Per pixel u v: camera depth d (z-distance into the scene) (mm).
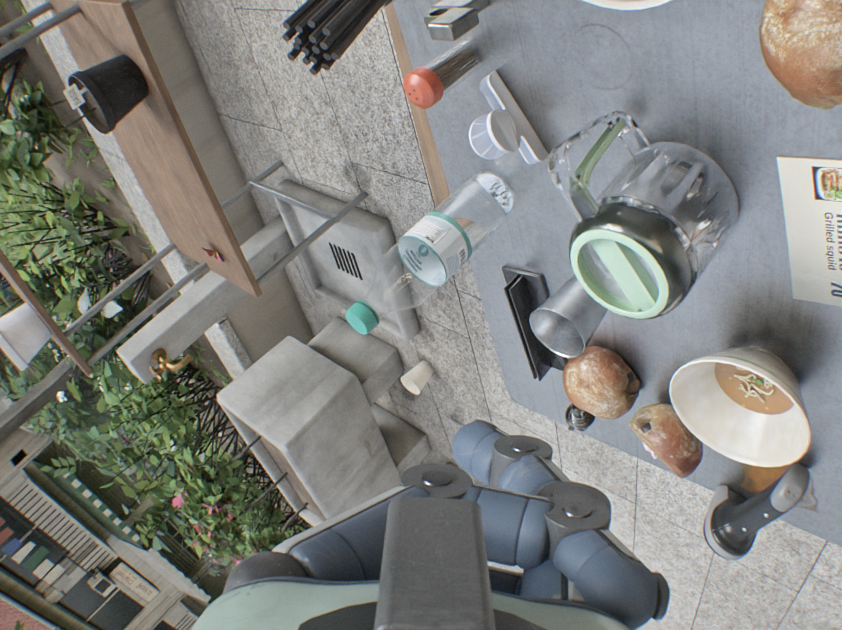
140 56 1302
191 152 1475
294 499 3008
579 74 588
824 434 667
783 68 403
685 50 502
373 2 475
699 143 552
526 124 662
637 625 126
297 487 2842
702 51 492
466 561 87
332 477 2514
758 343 654
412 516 98
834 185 485
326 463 2452
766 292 606
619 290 601
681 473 768
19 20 1400
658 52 519
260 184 2132
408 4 663
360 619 95
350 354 2622
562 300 714
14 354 1536
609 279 585
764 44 413
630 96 567
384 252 2051
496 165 745
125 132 1659
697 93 521
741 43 465
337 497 2589
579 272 574
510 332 957
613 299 595
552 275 809
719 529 789
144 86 1362
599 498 174
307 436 2307
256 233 2415
